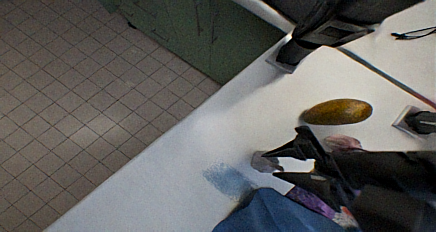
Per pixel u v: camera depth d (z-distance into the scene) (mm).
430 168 93
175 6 530
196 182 248
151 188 246
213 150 255
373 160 116
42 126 1147
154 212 242
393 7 107
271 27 354
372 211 75
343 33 152
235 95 267
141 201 244
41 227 1059
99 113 1162
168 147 255
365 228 76
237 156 254
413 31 262
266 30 371
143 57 1222
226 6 382
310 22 158
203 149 255
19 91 1181
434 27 259
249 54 512
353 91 269
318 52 278
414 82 272
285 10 277
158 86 1192
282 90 268
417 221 64
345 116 192
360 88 270
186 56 989
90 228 238
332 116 202
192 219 241
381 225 69
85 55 1221
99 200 244
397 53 278
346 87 270
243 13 368
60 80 1194
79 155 1122
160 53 1227
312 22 158
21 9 1271
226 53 608
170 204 244
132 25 1211
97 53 1224
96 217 240
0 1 1277
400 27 285
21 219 1065
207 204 244
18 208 1074
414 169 97
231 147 255
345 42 161
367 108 182
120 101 1175
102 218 240
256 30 392
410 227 63
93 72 1203
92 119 1158
